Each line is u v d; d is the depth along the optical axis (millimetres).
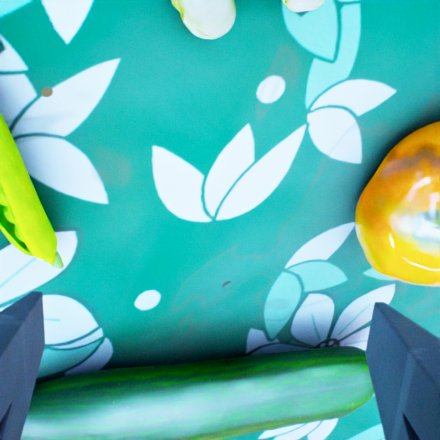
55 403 370
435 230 358
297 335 448
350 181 385
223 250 382
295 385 421
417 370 119
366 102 358
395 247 369
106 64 296
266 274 405
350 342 472
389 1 328
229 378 405
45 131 305
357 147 373
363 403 444
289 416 422
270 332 436
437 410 112
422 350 122
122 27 289
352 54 338
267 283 410
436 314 488
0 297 348
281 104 339
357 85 349
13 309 127
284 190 372
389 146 381
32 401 370
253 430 417
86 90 300
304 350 436
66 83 295
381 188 369
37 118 300
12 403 122
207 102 324
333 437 534
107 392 377
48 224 317
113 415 375
